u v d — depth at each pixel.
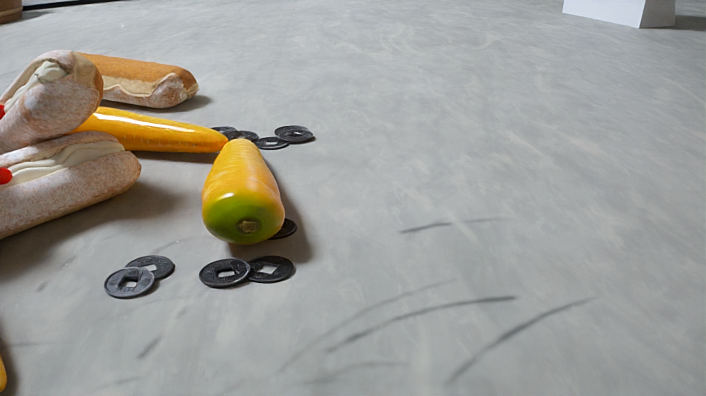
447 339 0.287
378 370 0.269
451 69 0.731
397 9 1.163
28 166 0.385
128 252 0.365
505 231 0.378
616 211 0.397
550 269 0.338
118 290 0.325
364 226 0.389
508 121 0.559
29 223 0.376
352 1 1.277
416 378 0.263
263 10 1.198
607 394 0.246
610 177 0.446
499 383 0.257
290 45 0.874
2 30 1.221
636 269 0.334
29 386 0.255
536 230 0.378
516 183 0.440
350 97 0.633
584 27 1.002
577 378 0.257
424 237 0.374
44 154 0.398
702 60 0.801
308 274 0.341
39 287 0.330
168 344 0.286
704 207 0.399
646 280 0.323
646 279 0.324
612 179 0.443
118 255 0.362
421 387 0.258
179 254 0.362
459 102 0.612
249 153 0.424
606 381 0.254
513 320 0.298
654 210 0.397
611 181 0.440
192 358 0.277
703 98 0.631
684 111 0.588
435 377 0.263
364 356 0.278
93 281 0.336
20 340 0.286
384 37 0.911
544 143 0.509
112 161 0.408
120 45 0.942
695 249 0.350
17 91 0.403
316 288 0.329
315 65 0.760
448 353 0.278
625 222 0.384
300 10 1.178
